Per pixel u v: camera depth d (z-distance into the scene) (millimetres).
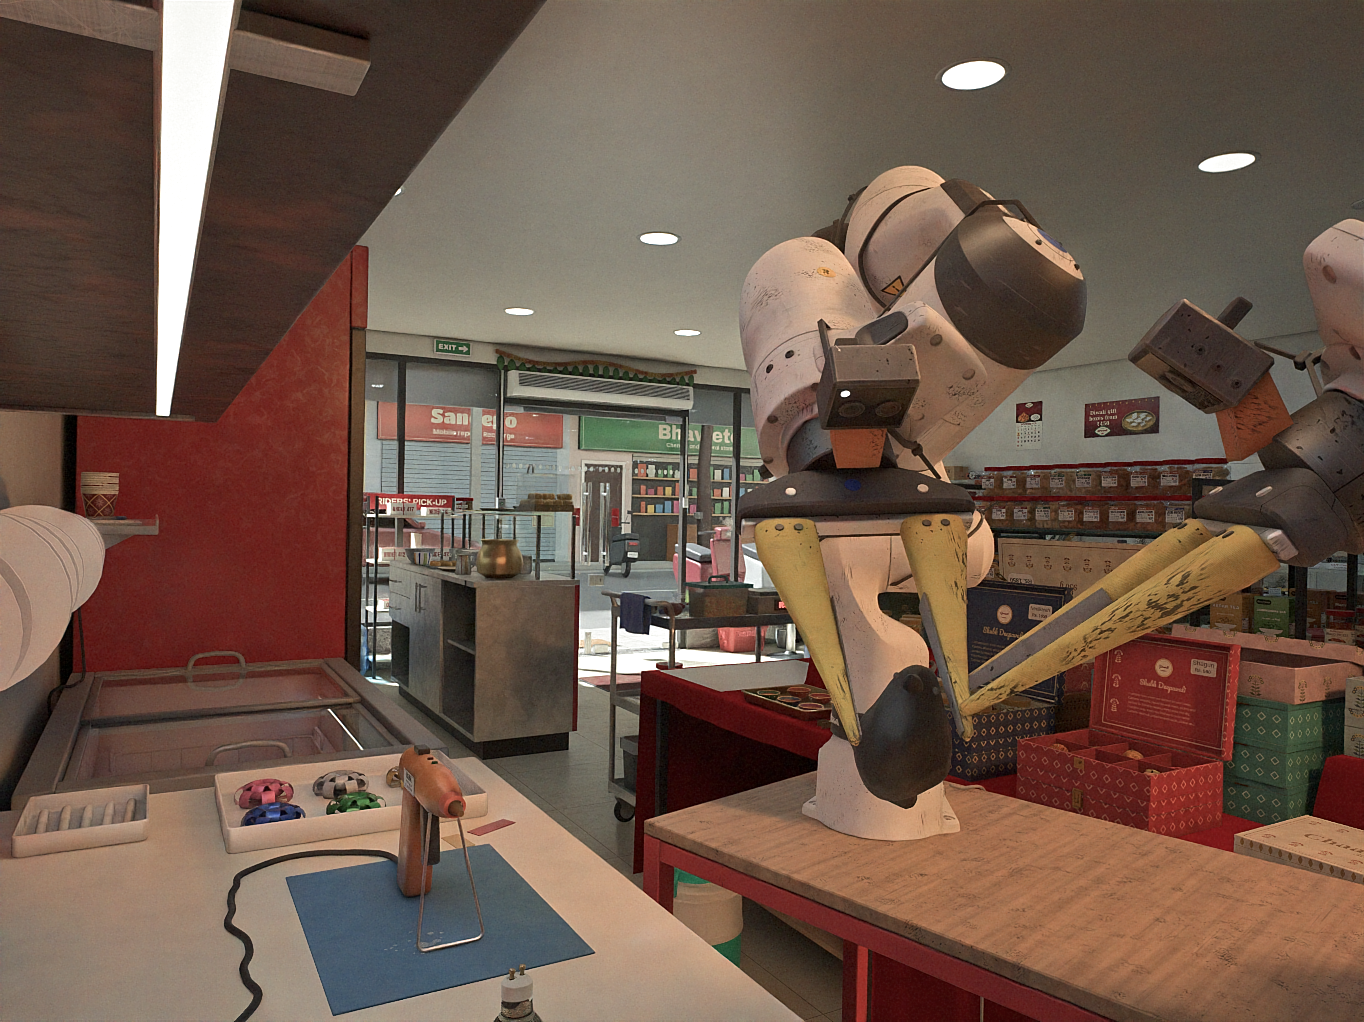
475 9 201
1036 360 569
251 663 2331
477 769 1392
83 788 1304
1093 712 1918
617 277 5418
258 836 1048
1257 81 2858
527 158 3597
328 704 1932
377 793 1254
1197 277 5183
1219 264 4911
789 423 525
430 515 7012
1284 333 6684
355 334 2535
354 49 213
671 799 3277
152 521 1736
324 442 2497
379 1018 712
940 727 402
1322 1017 702
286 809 1109
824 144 3407
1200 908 895
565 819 3811
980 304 548
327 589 2505
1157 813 1584
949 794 1246
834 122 3214
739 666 3297
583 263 5122
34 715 1794
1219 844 1579
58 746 1516
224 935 844
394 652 6280
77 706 1812
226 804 1197
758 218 4281
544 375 7681
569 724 4886
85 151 288
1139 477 3656
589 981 774
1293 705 1659
